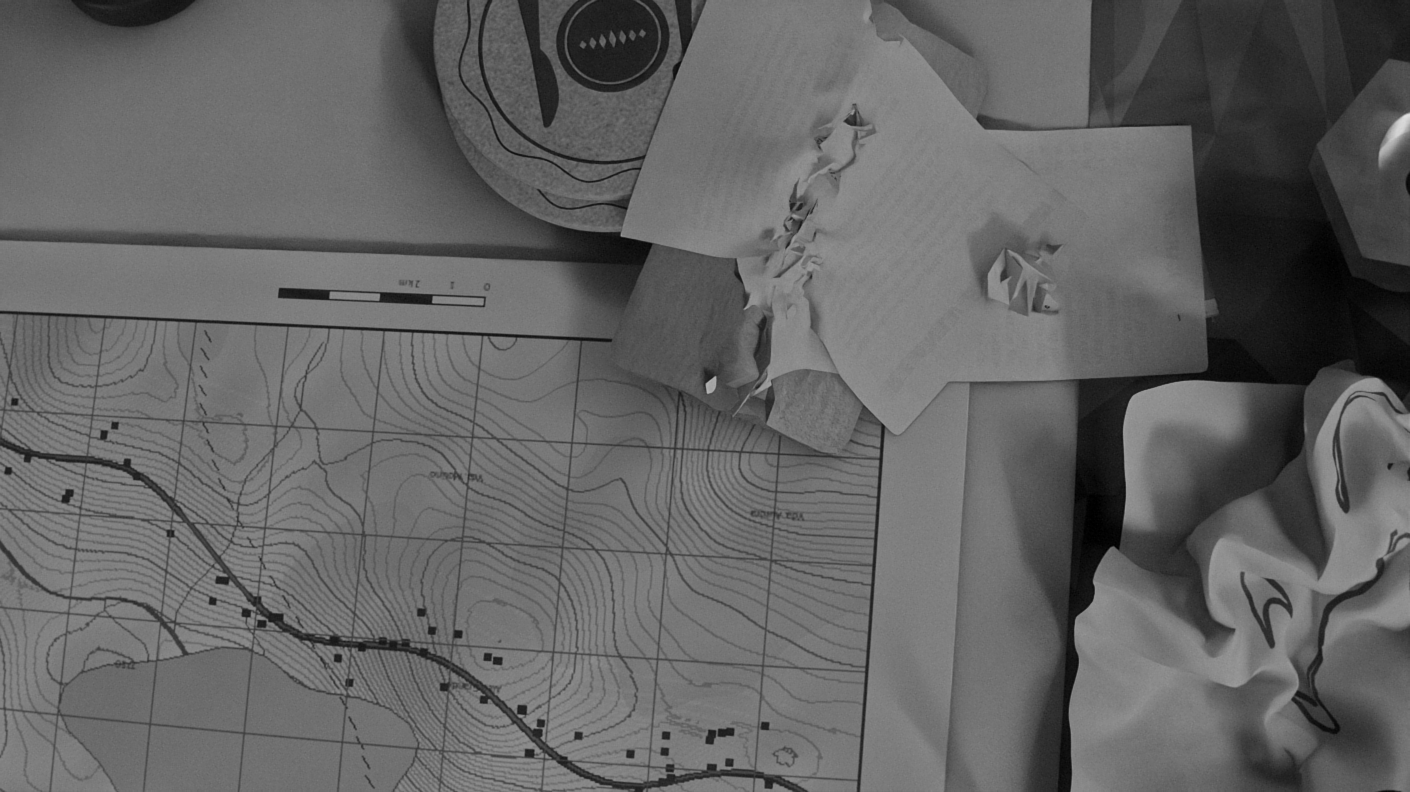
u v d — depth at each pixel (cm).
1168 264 66.1
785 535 65.7
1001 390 66.3
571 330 67.7
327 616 66.6
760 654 65.1
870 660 64.7
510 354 67.8
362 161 69.9
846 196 65.6
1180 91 67.7
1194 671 61.3
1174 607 61.7
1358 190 60.6
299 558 67.1
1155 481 63.7
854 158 66.0
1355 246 60.6
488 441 67.3
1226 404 63.3
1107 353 66.0
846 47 66.3
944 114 67.1
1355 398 61.4
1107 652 63.0
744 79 66.4
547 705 65.4
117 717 66.6
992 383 66.4
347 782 65.4
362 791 65.3
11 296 69.9
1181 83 67.8
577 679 65.4
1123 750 63.4
